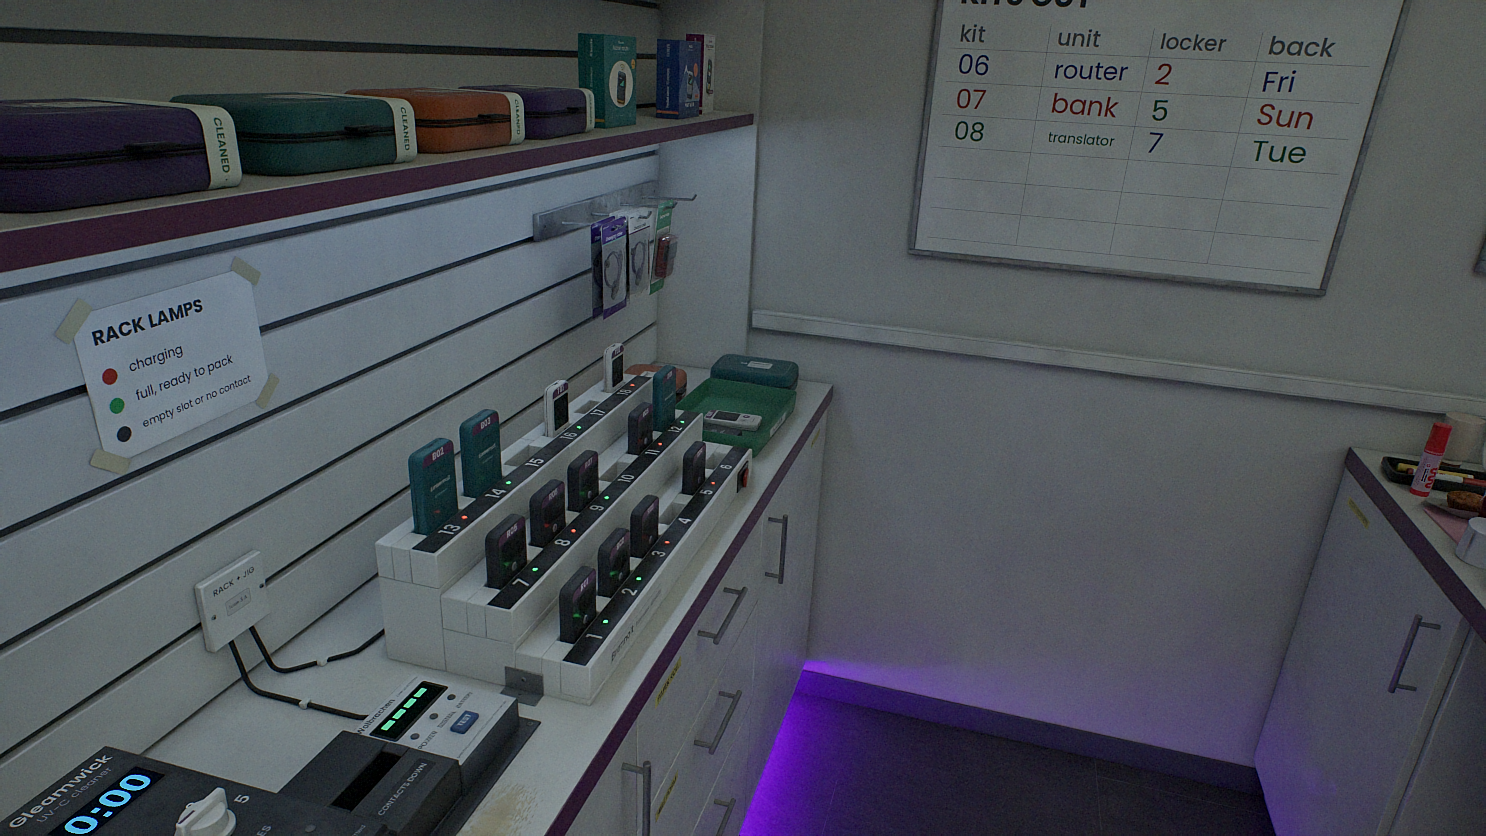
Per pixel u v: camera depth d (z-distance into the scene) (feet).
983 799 7.277
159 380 3.054
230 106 2.603
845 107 6.526
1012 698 7.814
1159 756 7.593
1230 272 6.181
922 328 6.923
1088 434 6.858
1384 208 5.850
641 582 4.100
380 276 4.054
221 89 3.124
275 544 3.681
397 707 3.313
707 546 4.787
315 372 3.753
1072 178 6.245
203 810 2.398
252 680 3.636
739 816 6.299
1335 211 5.894
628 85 4.929
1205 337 6.401
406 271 4.224
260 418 3.550
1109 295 6.478
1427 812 5.057
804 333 7.113
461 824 3.009
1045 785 7.454
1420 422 6.219
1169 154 6.037
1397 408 6.228
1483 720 4.801
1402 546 5.420
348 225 3.815
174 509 3.192
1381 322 6.075
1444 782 4.973
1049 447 6.973
